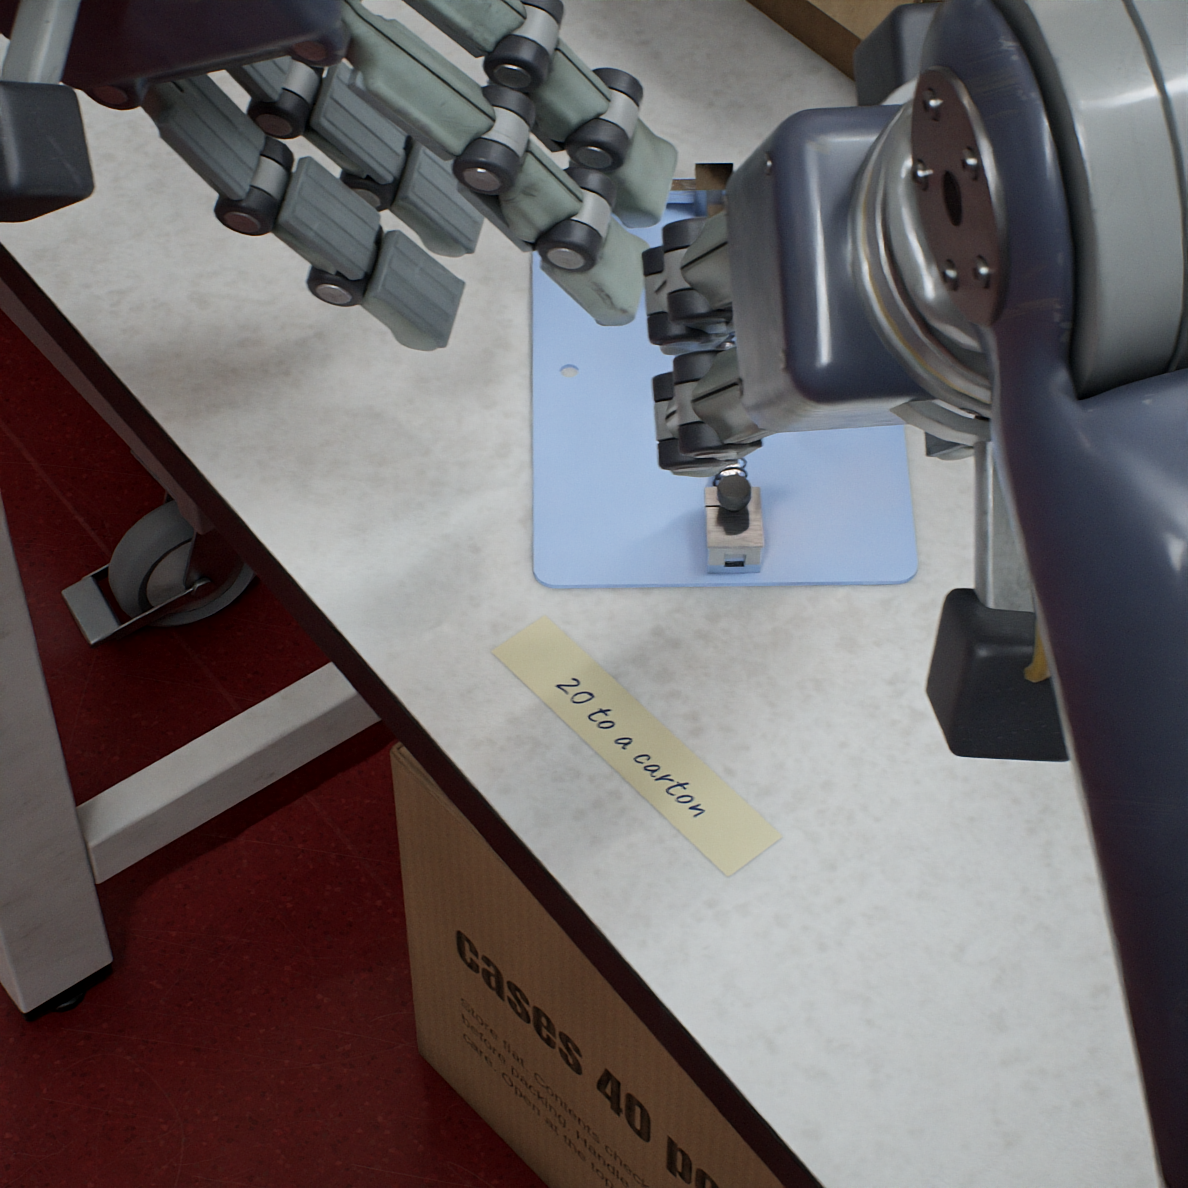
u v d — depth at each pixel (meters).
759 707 0.761
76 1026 1.735
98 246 0.862
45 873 1.633
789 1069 0.697
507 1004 1.554
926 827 0.738
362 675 0.776
